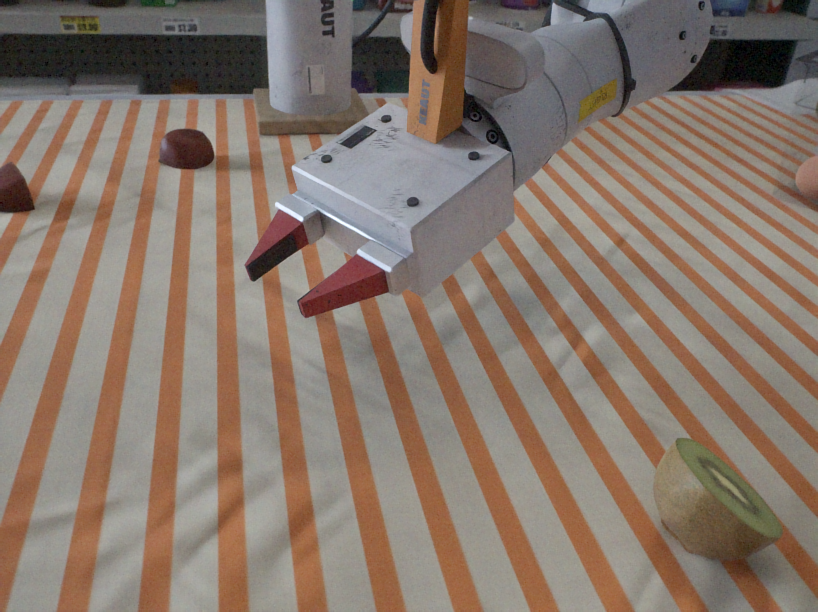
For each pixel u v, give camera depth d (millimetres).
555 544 357
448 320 519
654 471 403
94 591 321
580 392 458
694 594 336
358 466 394
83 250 577
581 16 509
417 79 403
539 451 411
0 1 1308
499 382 462
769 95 1061
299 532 355
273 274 561
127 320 499
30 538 343
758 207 720
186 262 569
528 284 568
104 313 504
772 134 917
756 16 1638
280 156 767
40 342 472
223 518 359
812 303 567
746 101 1037
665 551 356
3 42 1580
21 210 627
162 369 456
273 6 787
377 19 884
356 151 421
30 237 590
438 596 328
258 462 393
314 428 417
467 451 408
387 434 416
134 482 376
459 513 370
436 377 463
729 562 353
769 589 341
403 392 449
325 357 475
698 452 360
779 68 1757
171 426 413
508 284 567
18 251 570
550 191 726
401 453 404
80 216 626
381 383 455
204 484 377
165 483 377
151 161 737
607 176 768
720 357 498
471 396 449
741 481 364
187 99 912
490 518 368
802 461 416
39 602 316
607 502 381
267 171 731
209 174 717
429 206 379
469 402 444
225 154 764
